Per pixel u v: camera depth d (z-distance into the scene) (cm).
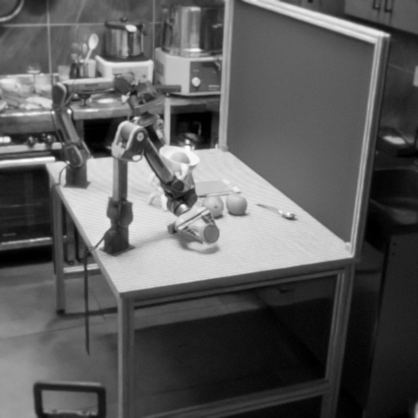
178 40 397.3
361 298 273.9
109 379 310.2
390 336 272.6
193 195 266.3
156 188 286.9
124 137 242.5
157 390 304.6
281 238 267.6
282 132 302.4
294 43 285.1
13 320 349.9
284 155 302.9
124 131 241.6
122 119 444.9
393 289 264.3
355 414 295.2
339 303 264.1
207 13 390.9
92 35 398.2
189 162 285.2
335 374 276.9
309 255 255.6
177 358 326.3
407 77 331.6
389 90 345.4
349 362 286.9
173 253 252.9
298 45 282.4
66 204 301.9
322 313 303.5
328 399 279.3
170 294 236.3
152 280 234.5
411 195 308.3
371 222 256.0
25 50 409.8
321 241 266.5
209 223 258.6
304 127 284.8
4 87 395.0
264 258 252.1
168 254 252.0
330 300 296.1
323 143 272.8
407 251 259.9
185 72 399.1
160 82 414.5
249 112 330.1
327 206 274.9
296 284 323.2
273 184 315.3
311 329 314.2
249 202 298.3
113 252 250.3
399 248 258.0
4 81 401.3
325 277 298.1
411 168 307.0
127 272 238.8
